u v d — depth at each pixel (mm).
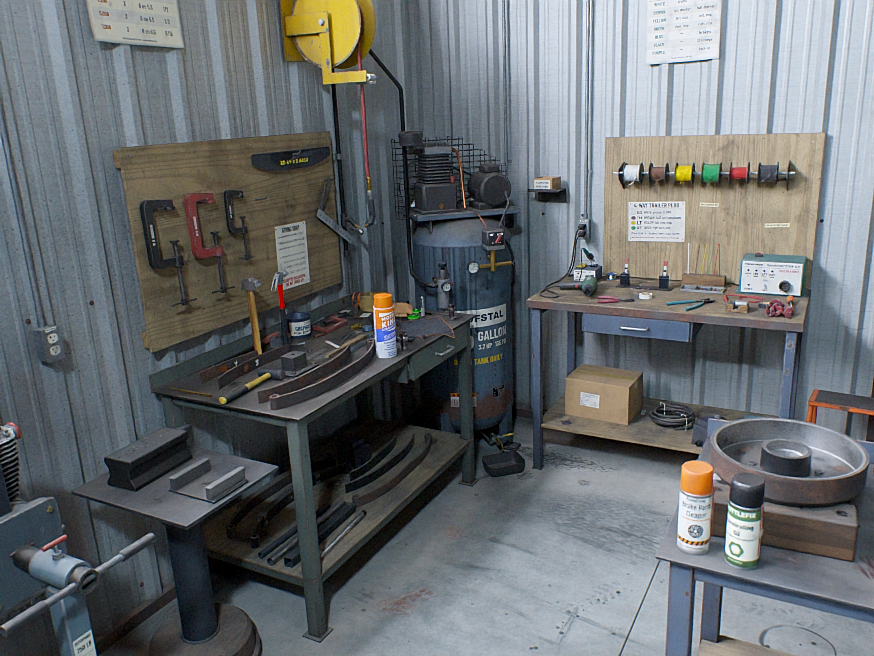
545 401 4411
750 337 3734
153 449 2370
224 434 3098
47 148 2322
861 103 3272
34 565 1739
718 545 1625
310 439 3661
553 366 4327
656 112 3689
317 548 2599
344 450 3417
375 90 3865
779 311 3095
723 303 3361
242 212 3014
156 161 2617
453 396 3880
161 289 2690
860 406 3216
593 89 3805
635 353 4071
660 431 3623
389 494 3161
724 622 2657
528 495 3580
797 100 3387
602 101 3797
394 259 4139
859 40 3217
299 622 2758
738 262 3646
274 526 2955
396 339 3130
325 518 2957
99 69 2455
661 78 3612
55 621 1762
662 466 3802
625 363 4111
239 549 2809
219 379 2683
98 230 2477
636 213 3818
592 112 3838
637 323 3362
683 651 1653
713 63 3485
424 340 3157
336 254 3603
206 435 3038
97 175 2486
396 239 4186
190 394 2659
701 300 3383
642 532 3231
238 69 3003
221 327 3055
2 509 1796
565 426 3727
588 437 4168
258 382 2697
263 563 2714
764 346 3737
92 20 2375
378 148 3943
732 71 3479
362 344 3118
